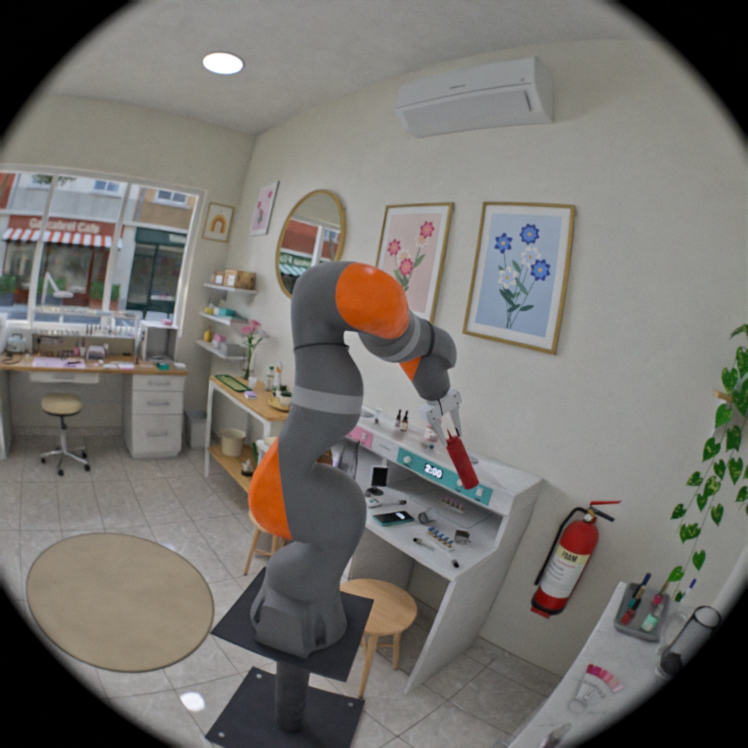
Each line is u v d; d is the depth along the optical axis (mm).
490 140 1581
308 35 1610
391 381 1984
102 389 2856
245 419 3081
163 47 1572
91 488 2093
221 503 2499
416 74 1898
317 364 725
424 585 1769
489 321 1593
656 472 1073
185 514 2229
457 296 1723
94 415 2856
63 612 1003
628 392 1180
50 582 1127
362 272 699
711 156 854
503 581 1469
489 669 1338
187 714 815
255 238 3097
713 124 806
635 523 1103
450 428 1727
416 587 1804
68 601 1087
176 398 2860
